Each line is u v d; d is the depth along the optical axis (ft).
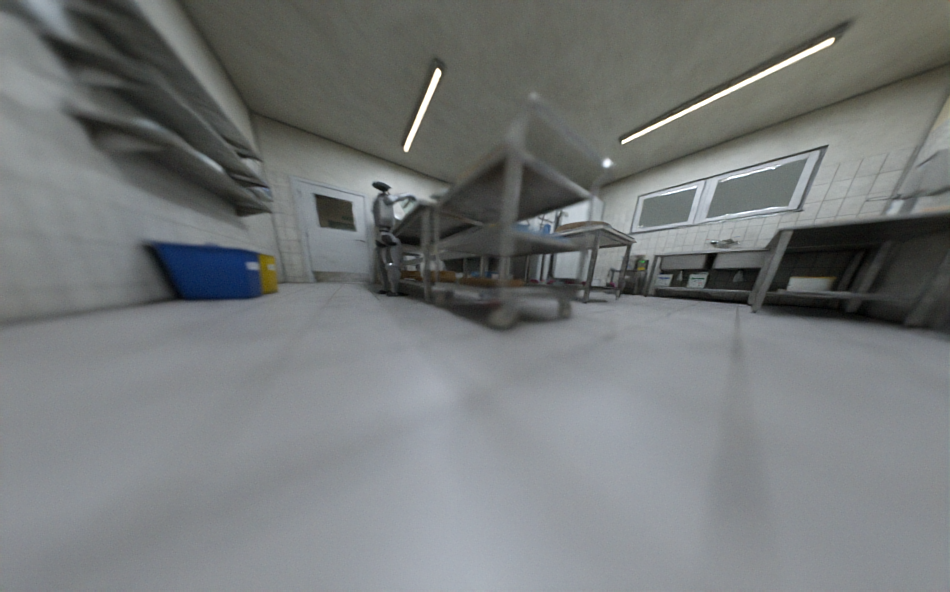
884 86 6.054
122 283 2.876
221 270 3.747
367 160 10.554
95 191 2.691
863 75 5.791
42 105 2.295
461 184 2.759
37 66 2.293
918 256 4.401
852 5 4.386
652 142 8.861
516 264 10.692
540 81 6.333
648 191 10.980
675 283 10.435
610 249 12.875
